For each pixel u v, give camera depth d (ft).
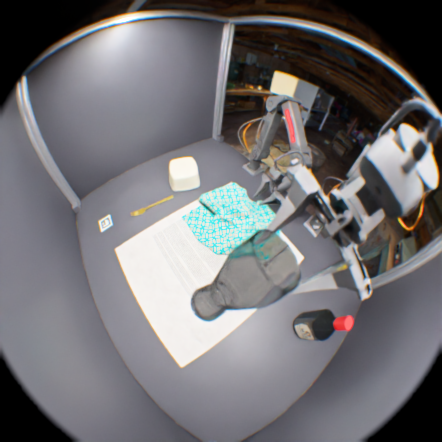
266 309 1.527
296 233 2.055
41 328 0.364
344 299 1.606
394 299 0.906
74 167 1.528
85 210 1.884
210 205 1.914
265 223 2.062
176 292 1.531
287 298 1.600
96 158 1.747
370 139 15.025
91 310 1.151
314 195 0.453
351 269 0.320
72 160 1.429
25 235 0.534
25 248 0.502
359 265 0.377
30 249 0.569
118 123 1.612
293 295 1.621
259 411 0.893
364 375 0.542
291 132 1.432
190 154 2.691
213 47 1.324
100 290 1.393
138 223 1.880
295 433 0.433
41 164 0.920
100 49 0.493
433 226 1.429
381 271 2.281
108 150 1.816
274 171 1.555
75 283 1.118
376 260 3.409
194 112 2.319
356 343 1.037
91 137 1.446
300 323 1.285
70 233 1.452
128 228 1.828
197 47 1.230
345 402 0.433
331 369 1.024
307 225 2.087
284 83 8.386
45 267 0.716
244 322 1.445
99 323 1.148
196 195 2.195
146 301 1.438
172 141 2.551
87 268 1.482
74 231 1.595
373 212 0.297
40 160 0.889
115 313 1.308
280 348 1.309
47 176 1.083
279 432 0.553
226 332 1.379
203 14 0.621
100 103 1.173
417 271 0.690
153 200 2.084
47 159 0.992
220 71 1.783
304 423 0.512
